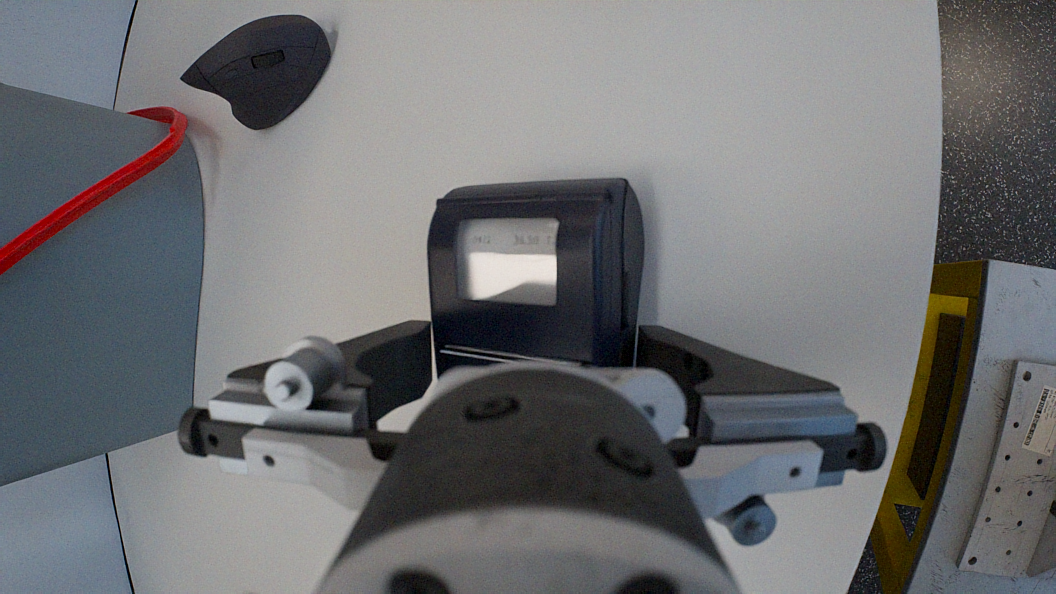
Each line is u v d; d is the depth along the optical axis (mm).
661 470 63
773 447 104
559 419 66
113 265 310
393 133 271
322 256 302
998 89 610
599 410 74
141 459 513
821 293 171
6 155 229
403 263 268
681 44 193
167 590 526
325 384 111
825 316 171
